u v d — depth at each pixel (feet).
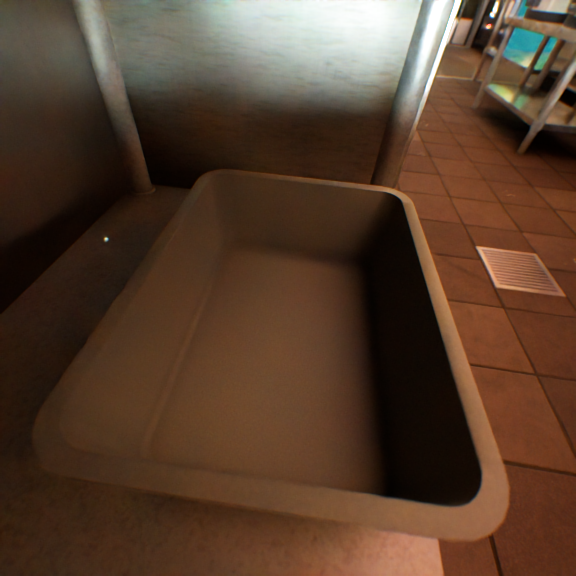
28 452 0.988
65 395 0.700
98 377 0.783
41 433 0.642
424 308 1.012
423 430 0.875
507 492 0.616
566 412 2.090
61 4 1.607
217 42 1.751
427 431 0.856
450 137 5.822
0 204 1.441
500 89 6.579
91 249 1.694
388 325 1.274
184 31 1.736
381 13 1.570
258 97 1.923
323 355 1.288
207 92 1.943
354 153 2.086
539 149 5.646
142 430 1.001
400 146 1.671
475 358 2.352
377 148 2.042
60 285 1.496
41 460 0.608
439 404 0.828
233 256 1.699
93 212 2.069
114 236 1.786
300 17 1.624
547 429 2.000
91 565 0.812
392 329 1.226
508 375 2.266
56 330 1.315
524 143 5.255
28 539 0.841
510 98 6.068
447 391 0.806
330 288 1.568
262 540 0.869
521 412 2.071
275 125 2.028
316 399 1.152
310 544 0.869
